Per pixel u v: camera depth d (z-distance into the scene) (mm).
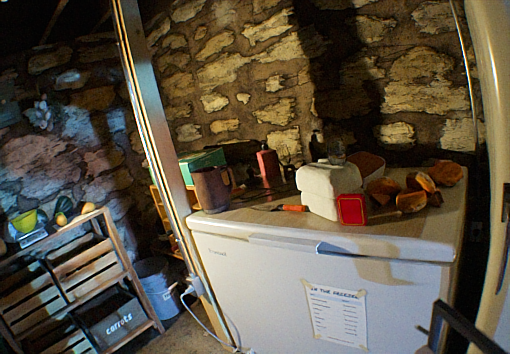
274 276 1083
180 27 1945
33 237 1304
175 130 2352
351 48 1316
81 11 1839
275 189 1367
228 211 1256
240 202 1316
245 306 1286
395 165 1381
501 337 542
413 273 722
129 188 2197
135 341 1789
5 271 1429
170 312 1990
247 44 1679
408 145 1296
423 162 1292
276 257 1039
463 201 795
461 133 1111
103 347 1541
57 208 1621
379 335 867
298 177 1047
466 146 1111
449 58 1031
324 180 924
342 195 863
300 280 1006
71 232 1828
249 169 1480
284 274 1045
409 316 770
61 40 1811
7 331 1077
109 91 2041
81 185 1910
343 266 869
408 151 1312
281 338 1215
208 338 1724
